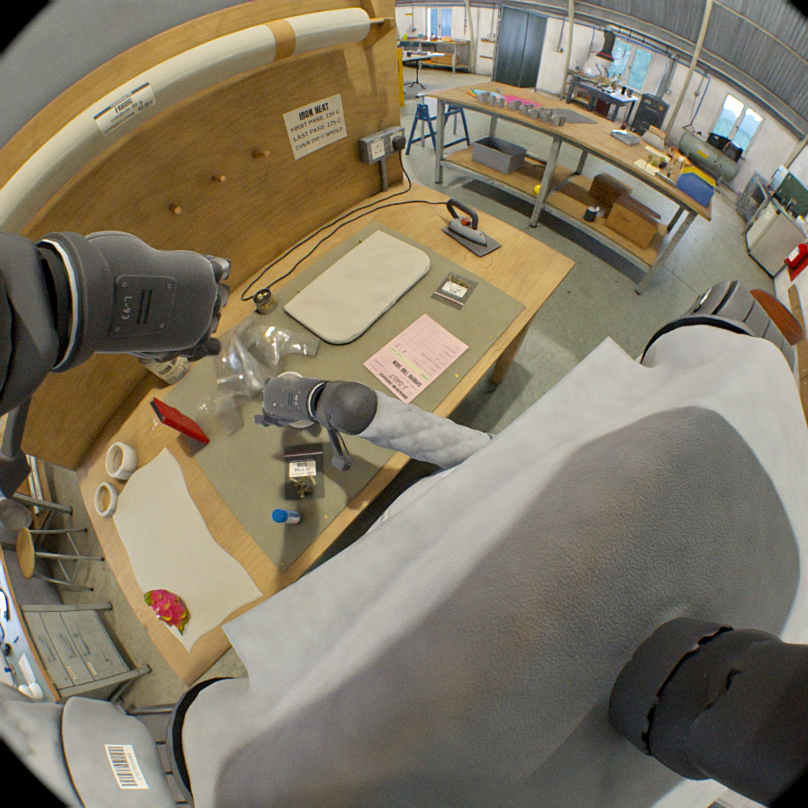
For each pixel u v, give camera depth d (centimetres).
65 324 7.1
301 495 59.9
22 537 68.5
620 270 204.5
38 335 5.9
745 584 5.2
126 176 37.7
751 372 8.5
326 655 10.0
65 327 7.2
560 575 6.2
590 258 208.3
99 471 61.2
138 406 69.6
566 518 7.2
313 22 33.4
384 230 93.4
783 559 5.1
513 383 165.2
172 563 53.3
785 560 5.1
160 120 34.9
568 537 6.7
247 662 10.7
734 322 12.9
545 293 82.6
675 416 8.4
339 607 12.0
